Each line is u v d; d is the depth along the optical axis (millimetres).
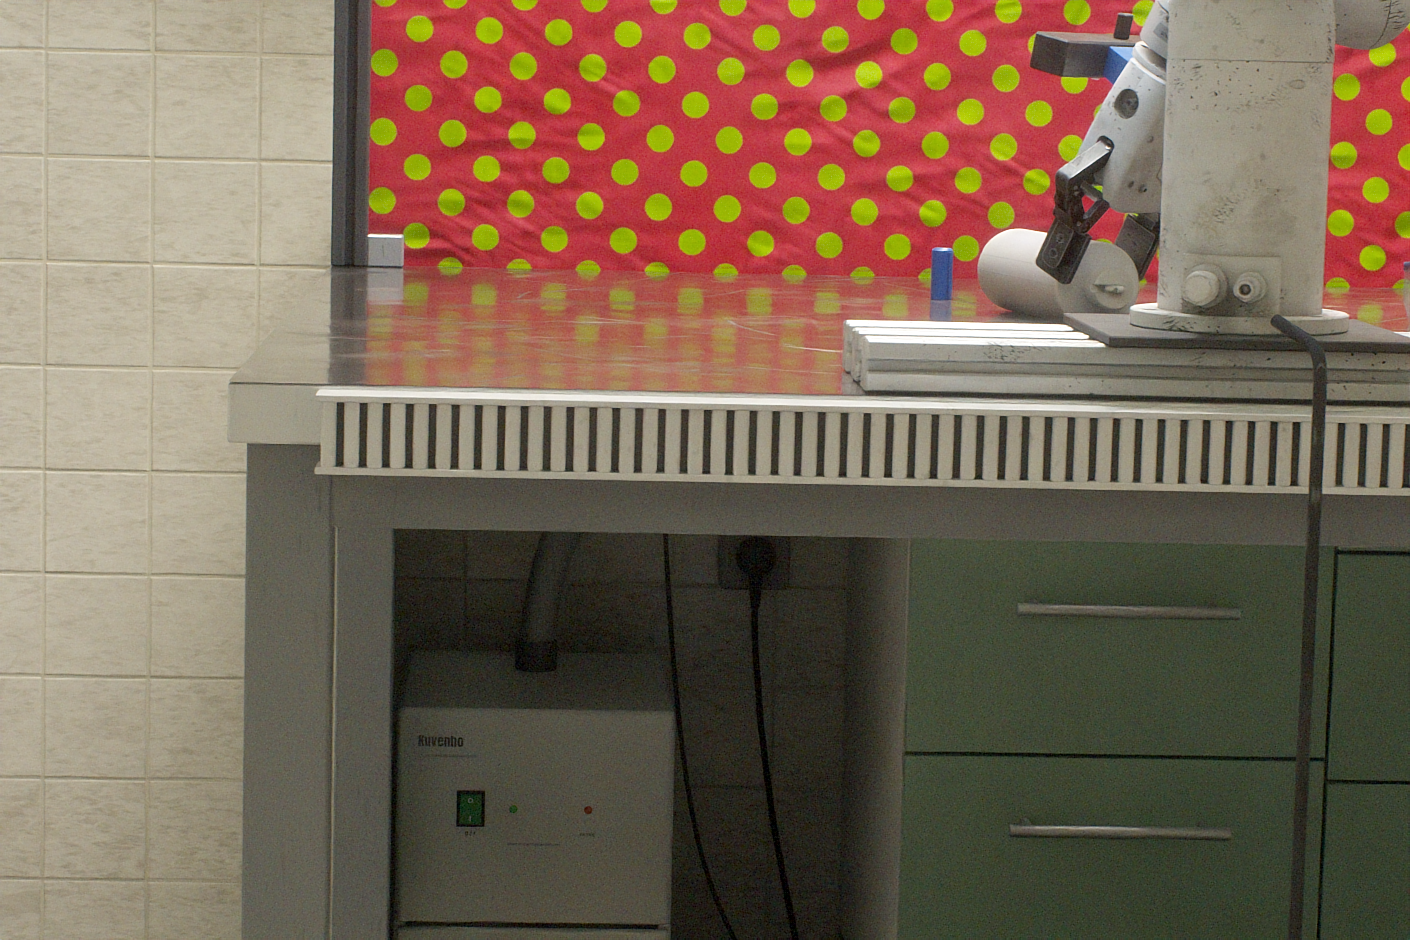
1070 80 3144
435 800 3456
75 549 3817
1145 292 3030
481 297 2766
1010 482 2030
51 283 3783
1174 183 2116
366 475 2053
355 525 2056
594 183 3135
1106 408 2042
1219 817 3306
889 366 2068
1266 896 3316
